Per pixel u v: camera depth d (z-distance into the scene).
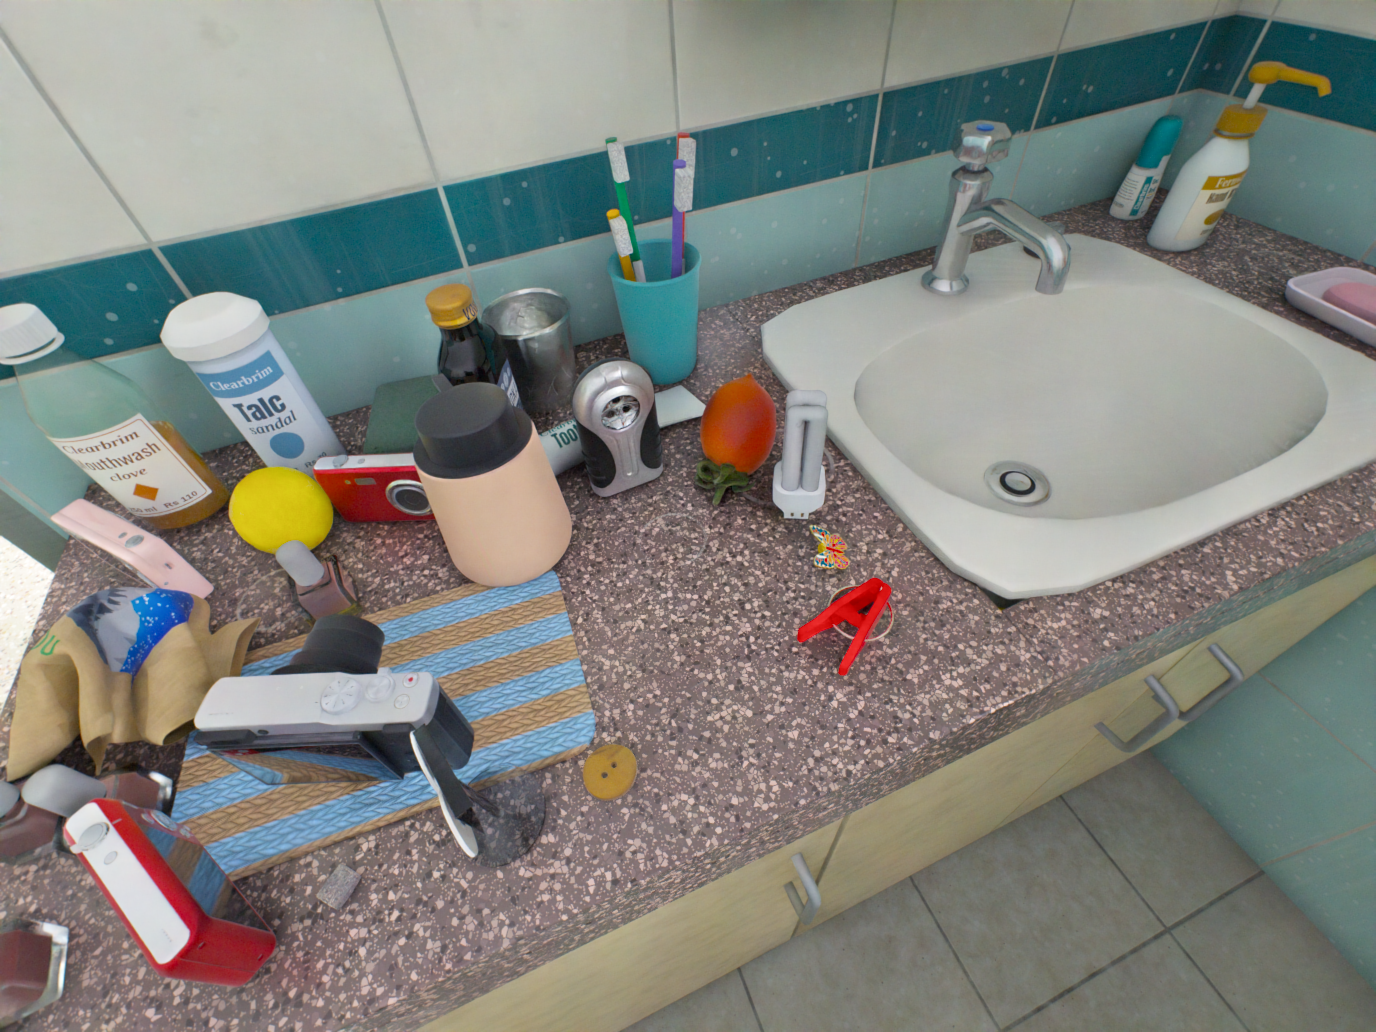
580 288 0.576
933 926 0.923
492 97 0.449
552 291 0.520
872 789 0.355
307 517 0.423
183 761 0.348
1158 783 1.035
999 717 0.357
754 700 0.355
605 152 0.504
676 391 0.545
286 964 0.284
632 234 0.505
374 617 0.406
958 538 0.408
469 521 0.368
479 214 0.499
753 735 0.341
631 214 0.547
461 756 0.328
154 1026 0.272
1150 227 0.700
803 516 0.431
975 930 0.917
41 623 0.426
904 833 0.599
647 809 0.319
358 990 0.275
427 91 0.432
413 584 0.427
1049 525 0.410
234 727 0.287
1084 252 0.649
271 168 0.427
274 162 0.426
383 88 0.422
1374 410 0.462
